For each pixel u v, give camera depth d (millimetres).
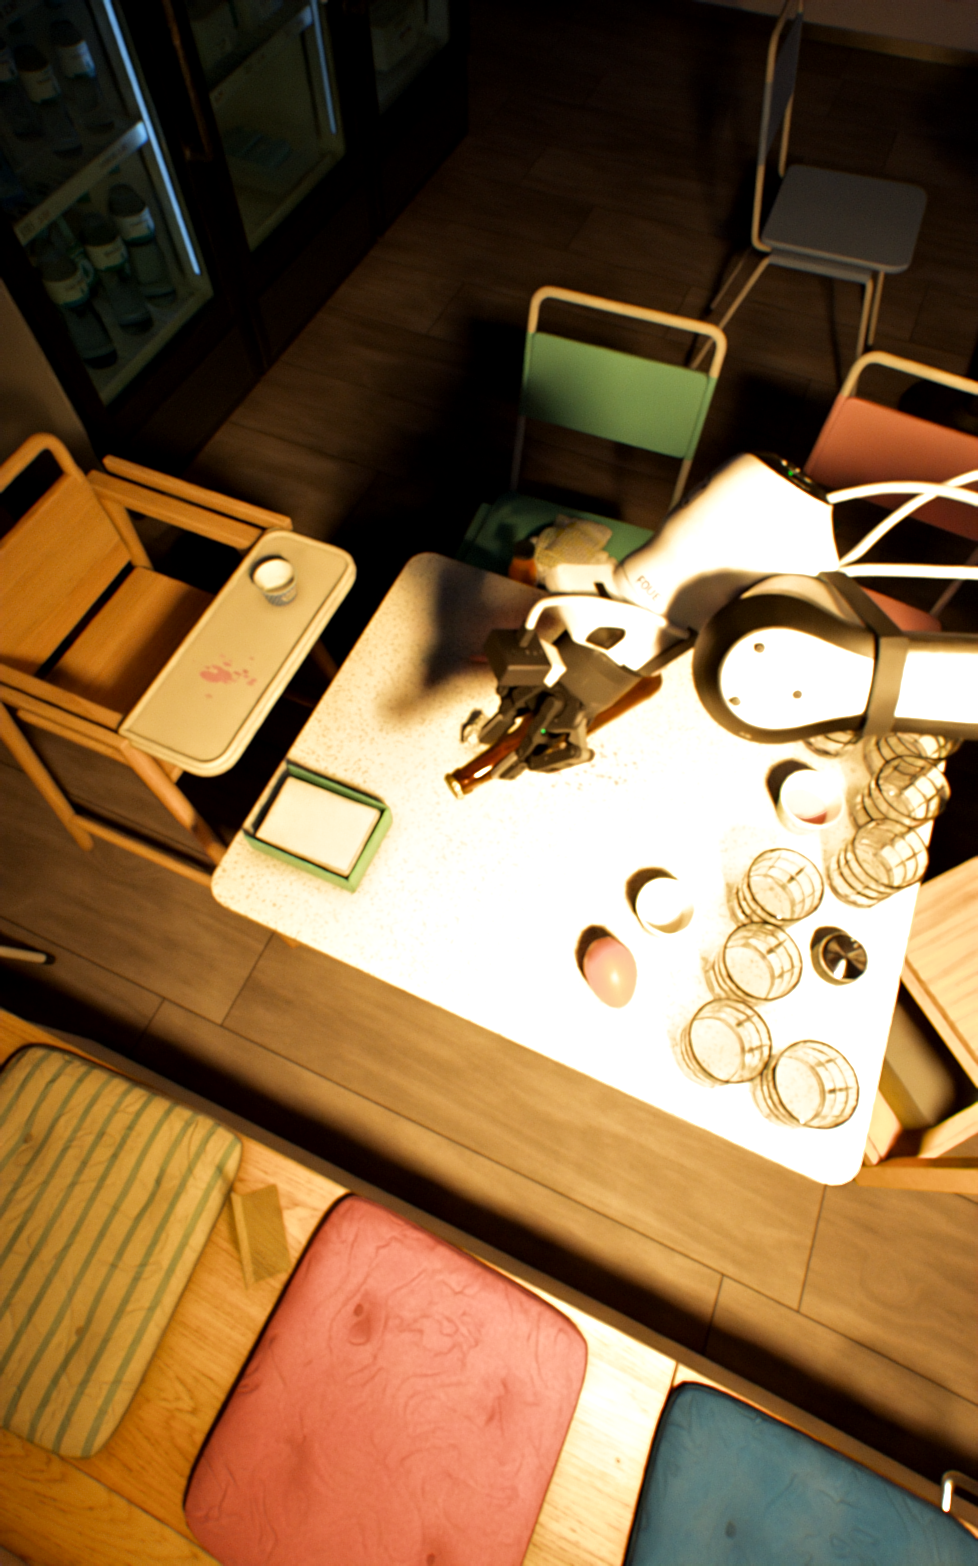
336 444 2339
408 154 2660
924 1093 1319
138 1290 992
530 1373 954
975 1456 1313
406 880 965
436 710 1071
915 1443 1319
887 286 2673
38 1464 954
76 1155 1058
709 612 593
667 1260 1428
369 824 957
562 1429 943
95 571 1305
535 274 2702
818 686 483
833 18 3275
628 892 959
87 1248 1012
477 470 2293
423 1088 1555
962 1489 1295
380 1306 988
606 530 1562
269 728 1913
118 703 1286
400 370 2484
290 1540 890
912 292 2658
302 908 950
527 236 2798
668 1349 1169
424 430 2366
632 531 1579
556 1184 1481
